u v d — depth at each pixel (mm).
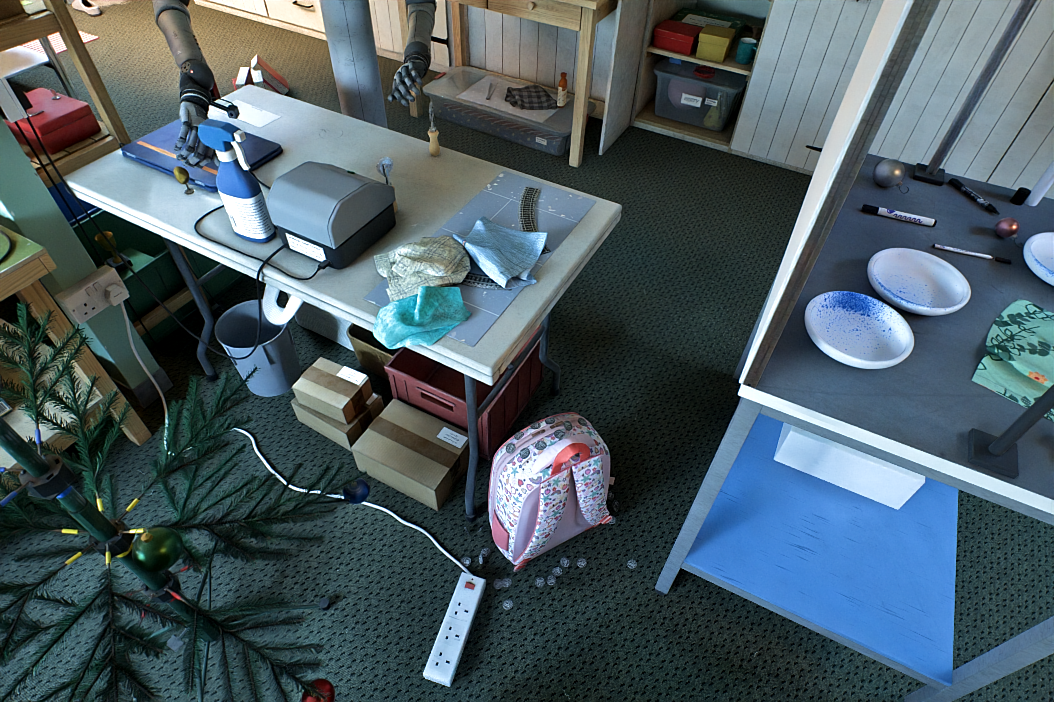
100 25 3969
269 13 3964
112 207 1446
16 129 1616
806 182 2932
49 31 1472
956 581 1627
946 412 933
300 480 1776
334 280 1260
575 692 1423
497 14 3213
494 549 1651
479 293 1243
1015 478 857
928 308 1034
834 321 1047
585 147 3095
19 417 1612
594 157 3033
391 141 1642
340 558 1623
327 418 1806
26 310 1048
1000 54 1184
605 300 2331
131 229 2280
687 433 1926
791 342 1024
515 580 1596
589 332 2214
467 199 1469
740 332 2235
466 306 1216
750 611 1559
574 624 1526
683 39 2880
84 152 1644
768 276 2453
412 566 1614
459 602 1517
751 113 2900
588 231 1396
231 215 1300
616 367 2104
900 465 932
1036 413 798
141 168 1520
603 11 2580
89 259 1604
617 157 3039
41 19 1449
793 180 2940
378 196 1284
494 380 1135
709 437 1918
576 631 1515
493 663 1460
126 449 1830
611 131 3038
